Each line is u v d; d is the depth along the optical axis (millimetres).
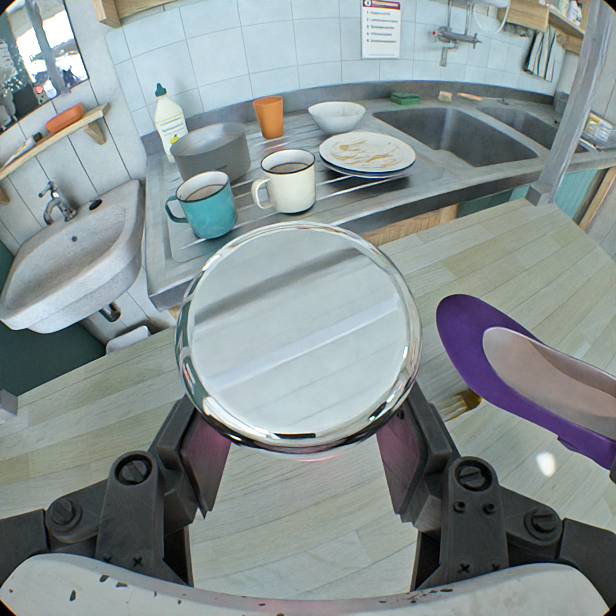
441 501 51
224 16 487
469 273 396
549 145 878
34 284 637
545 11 448
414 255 422
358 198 489
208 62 577
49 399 316
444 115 847
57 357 786
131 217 605
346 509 240
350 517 235
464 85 892
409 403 74
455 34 638
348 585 193
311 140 651
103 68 458
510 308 355
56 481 247
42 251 631
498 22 658
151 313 1185
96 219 673
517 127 979
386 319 55
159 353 355
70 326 936
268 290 58
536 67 811
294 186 426
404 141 618
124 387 328
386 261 61
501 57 808
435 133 896
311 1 521
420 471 59
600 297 349
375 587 189
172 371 339
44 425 292
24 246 632
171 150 511
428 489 54
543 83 970
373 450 273
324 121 609
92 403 314
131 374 339
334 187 513
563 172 431
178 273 406
